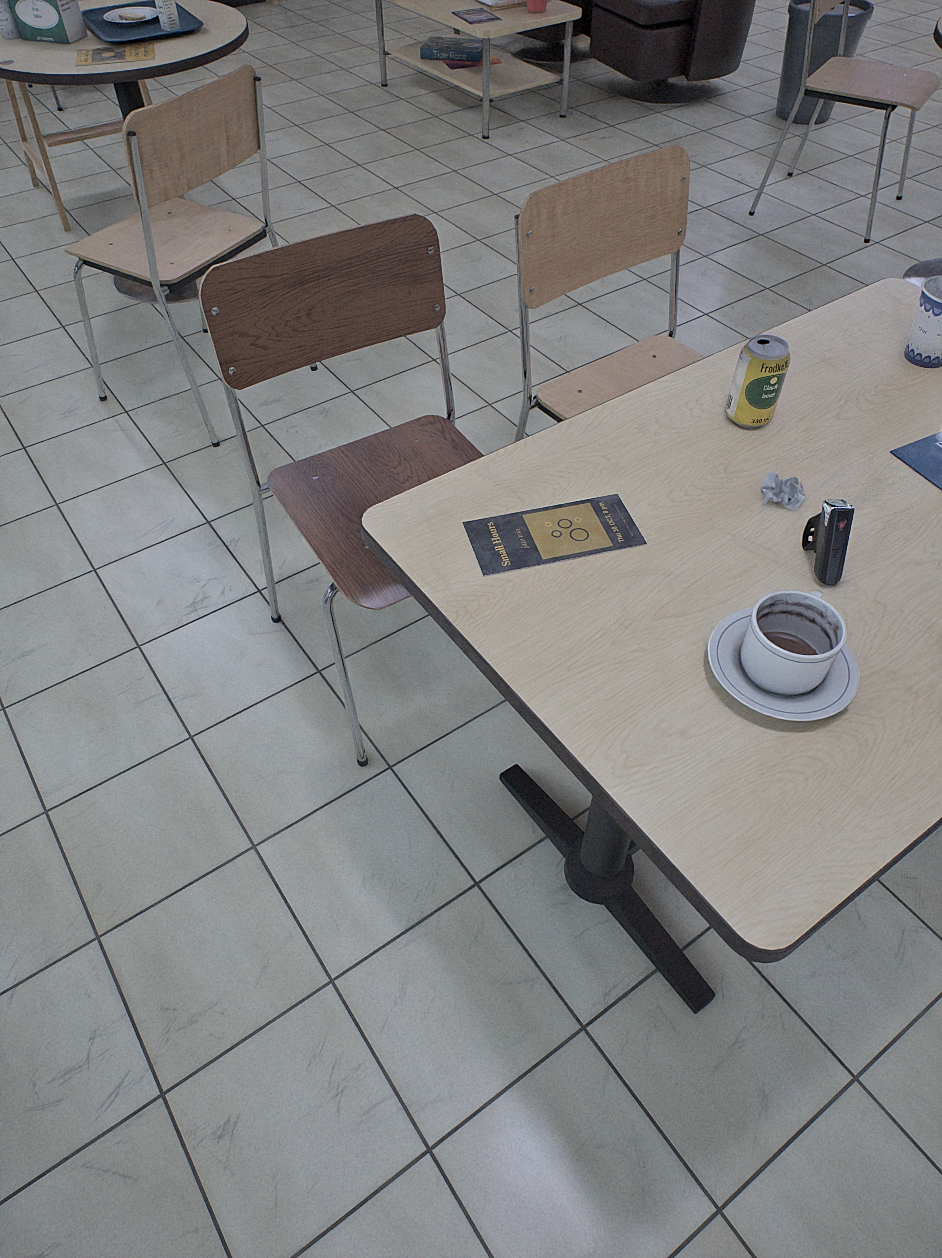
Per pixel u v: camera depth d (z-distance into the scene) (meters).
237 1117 1.290
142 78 2.290
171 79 4.488
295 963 1.441
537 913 1.494
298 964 1.440
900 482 1.111
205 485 2.278
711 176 3.584
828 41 3.680
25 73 2.265
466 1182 1.232
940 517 1.066
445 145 3.842
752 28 4.984
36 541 2.139
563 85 3.953
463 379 2.598
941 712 0.870
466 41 4.155
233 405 1.471
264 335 1.436
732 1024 1.369
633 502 1.090
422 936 1.469
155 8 2.649
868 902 1.500
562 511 1.077
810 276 3.003
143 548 2.118
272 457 2.354
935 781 0.817
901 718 0.866
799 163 3.665
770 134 3.889
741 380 1.144
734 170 3.623
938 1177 1.230
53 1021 1.383
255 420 2.470
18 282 3.035
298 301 1.439
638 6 3.810
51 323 2.844
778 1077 1.318
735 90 4.283
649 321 2.812
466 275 3.034
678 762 0.834
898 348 1.324
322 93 4.319
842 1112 1.285
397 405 2.512
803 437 1.177
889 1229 1.190
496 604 0.976
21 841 1.595
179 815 1.628
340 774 1.684
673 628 0.949
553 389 1.770
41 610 1.984
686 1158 1.248
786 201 3.414
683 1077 1.319
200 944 1.464
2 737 1.750
